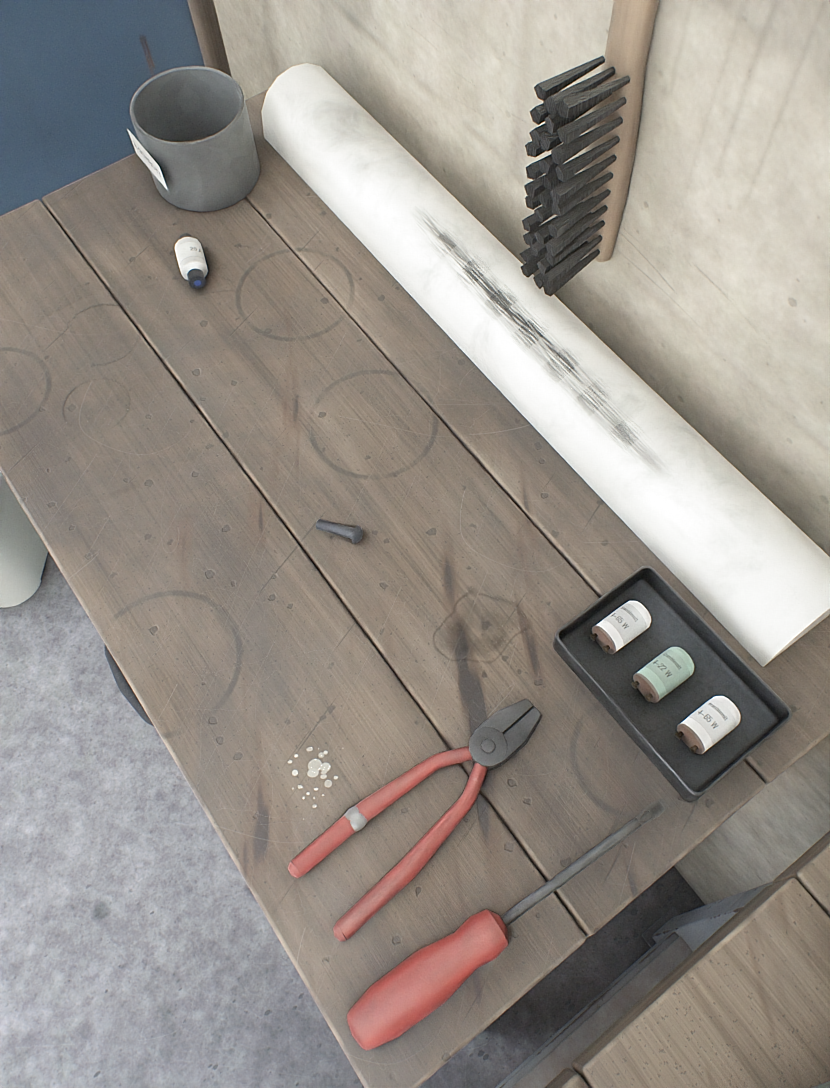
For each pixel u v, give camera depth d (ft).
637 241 2.055
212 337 2.402
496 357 2.244
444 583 2.065
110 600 2.063
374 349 2.374
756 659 1.965
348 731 1.913
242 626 2.026
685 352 2.130
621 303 2.236
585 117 1.726
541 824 1.822
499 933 1.659
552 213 1.901
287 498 2.175
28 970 4.360
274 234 2.564
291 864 1.765
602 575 2.065
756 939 1.722
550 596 2.045
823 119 1.493
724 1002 1.676
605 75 1.724
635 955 4.328
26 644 5.102
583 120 1.723
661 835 1.809
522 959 1.713
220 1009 4.264
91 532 2.143
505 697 1.940
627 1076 1.628
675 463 2.003
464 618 2.024
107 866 4.559
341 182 2.497
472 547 2.105
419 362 2.351
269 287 2.476
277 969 4.332
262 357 2.369
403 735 1.907
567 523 2.127
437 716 1.925
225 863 4.551
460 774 1.868
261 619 2.033
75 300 2.465
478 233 2.332
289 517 2.151
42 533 2.145
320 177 2.560
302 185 2.647
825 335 1.741
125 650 2.007
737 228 1.779
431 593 2.054
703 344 2.059
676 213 1.899
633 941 4.355
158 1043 4.210
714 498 1.960
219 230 2.574
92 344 2.396
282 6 2.916
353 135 2.493
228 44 3.477
